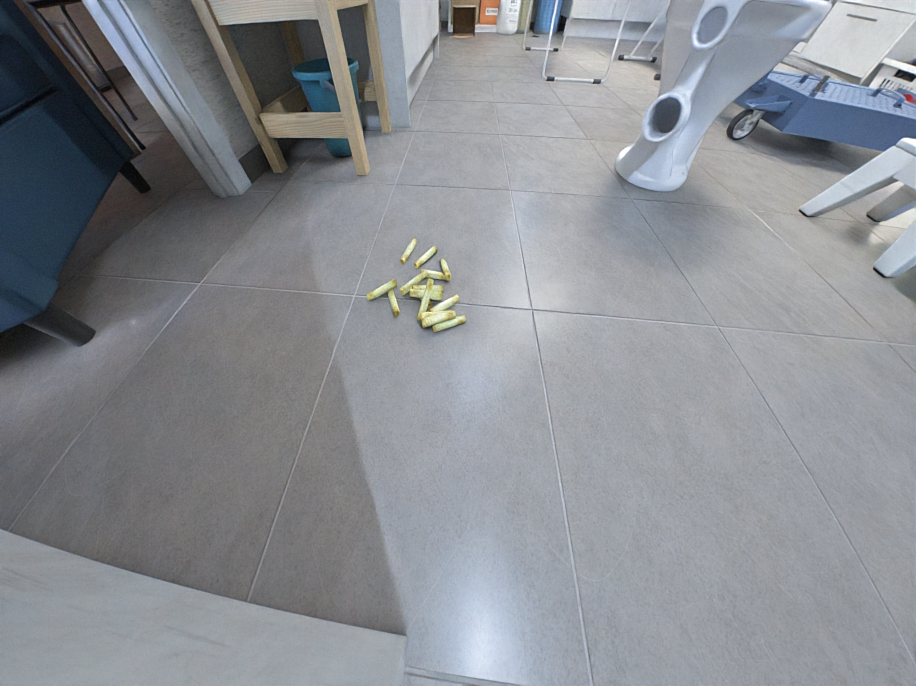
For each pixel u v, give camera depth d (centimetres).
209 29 58.0
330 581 27.3
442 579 27.4
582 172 83.6
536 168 85.1
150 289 53.6
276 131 75.9
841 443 34.3
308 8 55.2
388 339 45.6
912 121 77.1
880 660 22.1
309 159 90.9
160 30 51.8
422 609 26.0
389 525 30.2
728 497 31.1
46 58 53.8
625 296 51.3
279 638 20.4
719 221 67.5
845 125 84.4
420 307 46.8
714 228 65.5
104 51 188.5
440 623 25.4
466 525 30.2
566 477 32.9
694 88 57.8
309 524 30.2
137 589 23.2
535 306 49.9
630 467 33.5
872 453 33.3
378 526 30.1
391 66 93.6
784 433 35.5
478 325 47.3
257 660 17.3
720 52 53.5
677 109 64.7
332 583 27.2
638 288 52.6
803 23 44.4
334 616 25.7
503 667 23.6
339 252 59.9
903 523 28.4
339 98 67.0
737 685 22.3
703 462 33.6
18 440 35.1
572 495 31.8
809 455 33.6
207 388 40.3
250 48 76.9
